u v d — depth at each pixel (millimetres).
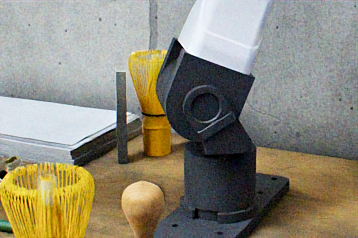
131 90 980
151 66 843
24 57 1025
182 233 666
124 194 588
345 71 882
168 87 656
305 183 819
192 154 686
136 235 597
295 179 829
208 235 664
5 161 818
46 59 1014
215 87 657
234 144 667
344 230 708
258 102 925
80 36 988
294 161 883
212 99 654
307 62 894
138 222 587
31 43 1017
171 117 655
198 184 688
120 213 727
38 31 1009
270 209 747
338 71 884
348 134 897
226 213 689
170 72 678
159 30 948
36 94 1032
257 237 689
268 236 692
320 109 901
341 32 874
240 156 684
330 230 707
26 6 1007
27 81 1032
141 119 984
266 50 908
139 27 957
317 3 875
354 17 865
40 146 843
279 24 896
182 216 700
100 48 982
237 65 660
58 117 935
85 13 978
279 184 785
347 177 839
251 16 661
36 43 1014
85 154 853
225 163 679
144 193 584
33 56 1020
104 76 989
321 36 882
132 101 983
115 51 975
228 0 653
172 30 942
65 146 841
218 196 686
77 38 990
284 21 893
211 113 657
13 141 855
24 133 872
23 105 980
